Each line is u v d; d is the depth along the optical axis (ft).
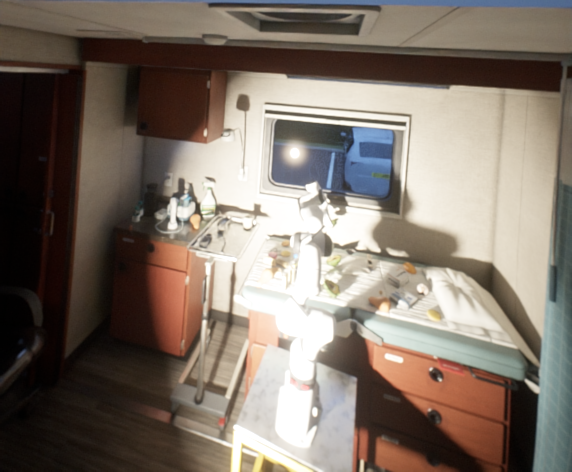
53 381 6.130
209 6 2.426
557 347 3.833
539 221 5.178
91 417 5.691
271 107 7.538
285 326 4.143
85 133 6.487
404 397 4.856
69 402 5.916
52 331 6.152
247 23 3.136
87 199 6.654
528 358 4.655
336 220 6.660
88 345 7.015
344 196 7.244
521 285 5.569
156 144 8.387
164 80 7.181
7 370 4.745
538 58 3.912
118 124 7.448
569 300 3.702
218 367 6.689
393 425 4.889
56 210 6.172
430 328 4.906
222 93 7.706
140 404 5.915
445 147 6.793
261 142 7.590
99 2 2.639
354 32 3.359
